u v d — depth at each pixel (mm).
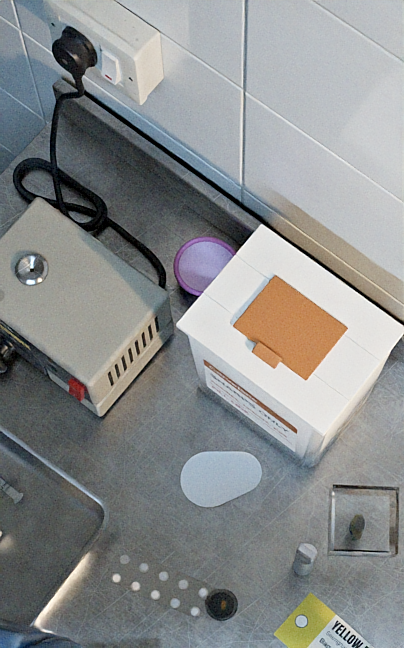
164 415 1356
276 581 1308
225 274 1200
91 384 1246
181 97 1265
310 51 1028
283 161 1231
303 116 1128
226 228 1406
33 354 1299
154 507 1325
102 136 1427
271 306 1189
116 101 1384
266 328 1182
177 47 1180
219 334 1182
